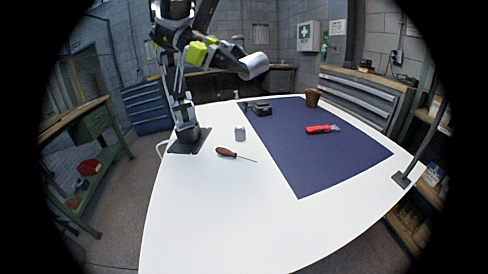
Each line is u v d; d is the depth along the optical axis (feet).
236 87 9.293
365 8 2.316
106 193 3.689
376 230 2.333
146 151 5.879
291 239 0.724
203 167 1.316
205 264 0.618
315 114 2.222
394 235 2.033
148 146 6.240
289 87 7.786
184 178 1.201
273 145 1.539
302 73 6.865
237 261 0.637
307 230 0.757
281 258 0.634
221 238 0.759
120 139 4.703
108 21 4.267
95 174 3.177
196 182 1.159
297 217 0.845
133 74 6.809
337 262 2.025
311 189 1.014
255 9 6.517
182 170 1.289
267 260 0.633
